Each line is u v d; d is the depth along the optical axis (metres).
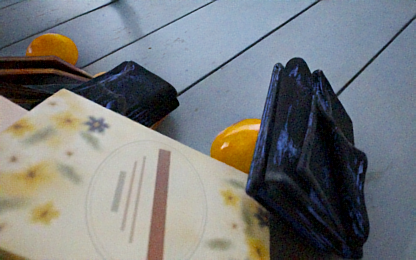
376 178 0.245
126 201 0.146
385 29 0.398
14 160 0.137
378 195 0.234
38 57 0.231
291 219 0.186
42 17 0.468
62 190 0.136
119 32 0.426
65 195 0.135
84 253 0.120
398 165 0.252
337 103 0.237
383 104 0.302
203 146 0.276
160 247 0.135
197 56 0.376
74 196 0.136
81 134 0.165
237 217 0.168
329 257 0.204
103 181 0.149
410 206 0.226
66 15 0.468
